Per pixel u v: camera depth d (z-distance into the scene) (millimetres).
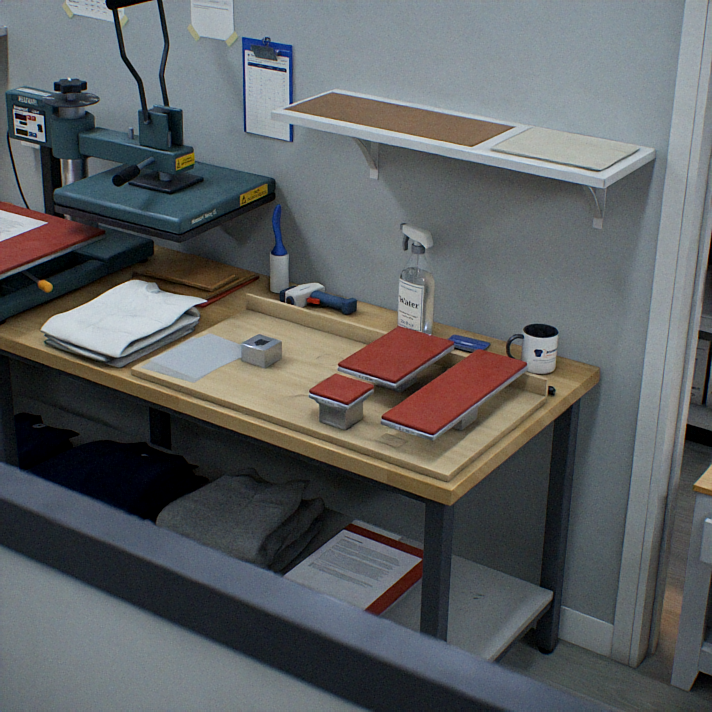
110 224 3510
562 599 3641
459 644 3317
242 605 797
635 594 3492
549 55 3146
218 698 849
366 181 3545
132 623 871
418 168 3444
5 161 4278
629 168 2971
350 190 3582
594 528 3509
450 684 730
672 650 3641
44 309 3567
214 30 3654
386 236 3567
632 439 3360
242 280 3725
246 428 3049
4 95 4182
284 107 3327
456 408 2895
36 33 4022
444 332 3485
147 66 3827
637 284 3214
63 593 901
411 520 3842
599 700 3452
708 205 3116
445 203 3434
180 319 3422
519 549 3665
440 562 2905
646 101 3054
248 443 4097
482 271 3440
